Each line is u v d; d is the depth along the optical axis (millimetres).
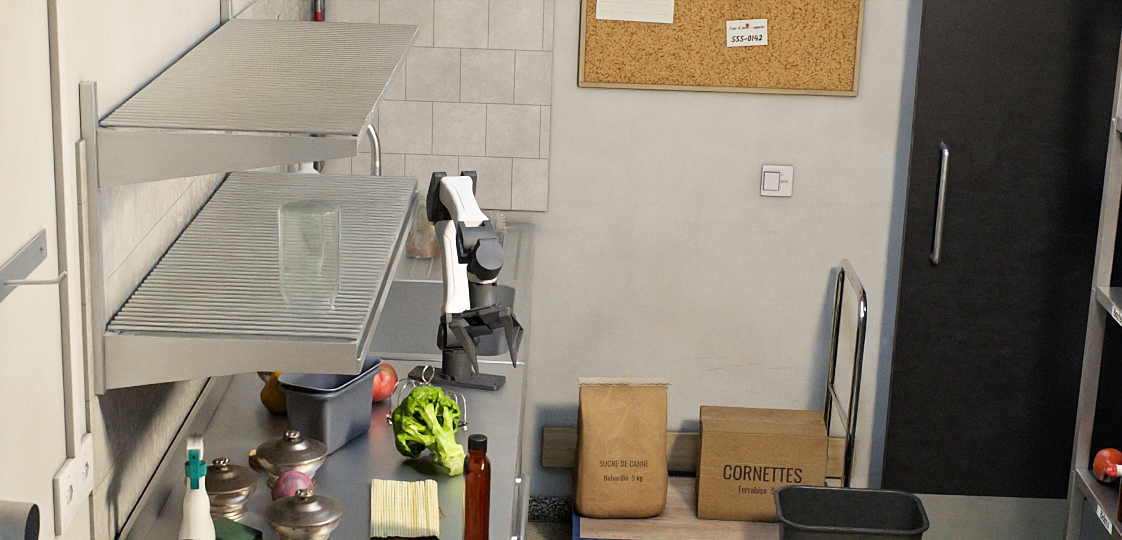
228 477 3107
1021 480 5071
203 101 2831
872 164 5082
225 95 2892
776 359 5240
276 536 3065
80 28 2619
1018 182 4844
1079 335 4955
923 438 5043
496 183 5109
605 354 5246
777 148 5074
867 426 5290
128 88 2920
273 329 2763
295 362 2735
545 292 5199
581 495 4955
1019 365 4981
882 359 5234
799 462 4936
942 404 5016
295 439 3264
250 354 2733
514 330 3537
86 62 2658
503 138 5074
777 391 5266
